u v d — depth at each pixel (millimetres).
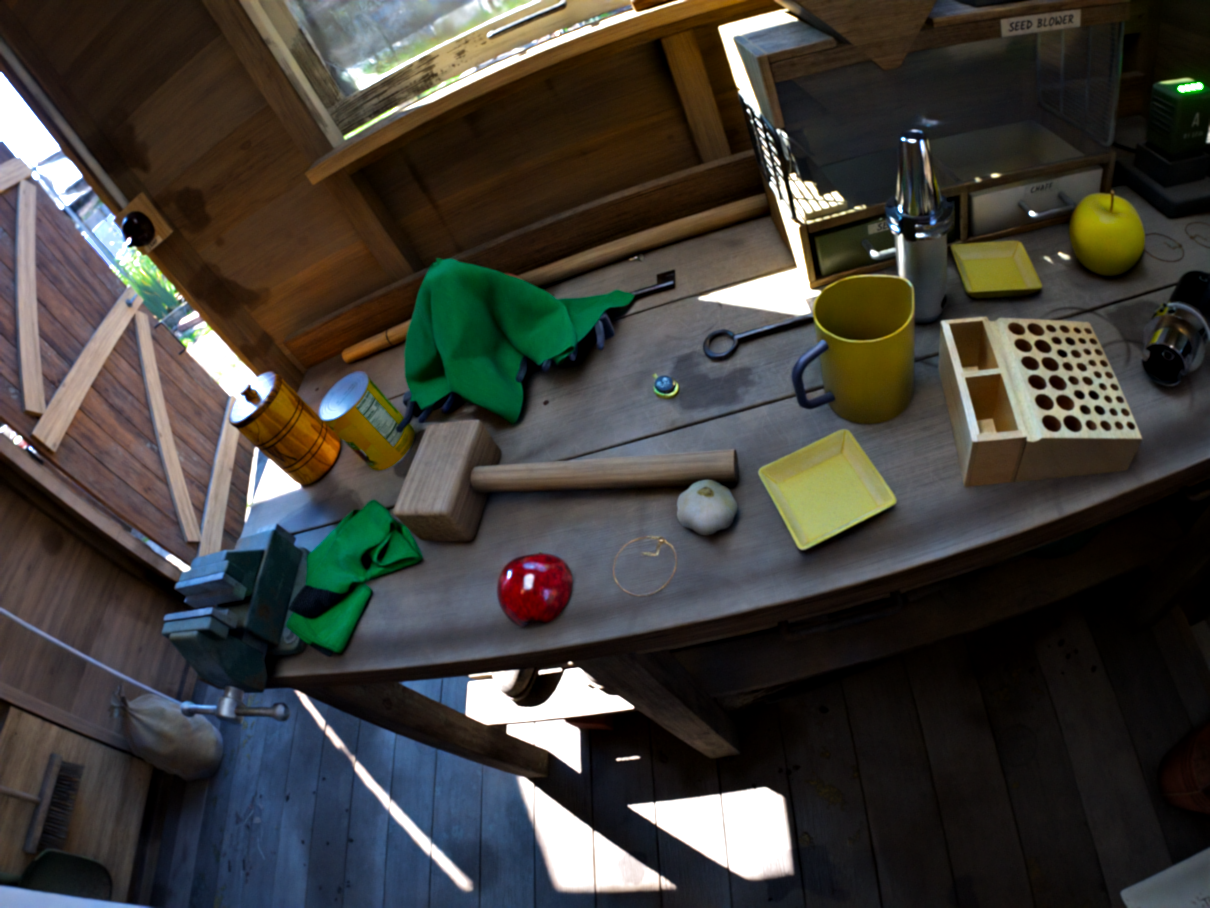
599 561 501
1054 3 359
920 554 397
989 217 544
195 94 651
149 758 1325
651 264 763
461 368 611
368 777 1315
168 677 1685
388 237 838
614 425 598
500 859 1081
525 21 612
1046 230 544
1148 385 386
